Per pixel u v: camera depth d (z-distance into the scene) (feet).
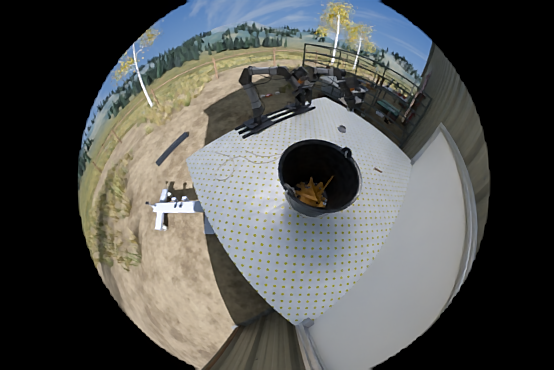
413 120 6.112
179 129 7.441
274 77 13.069
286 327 1.450
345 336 0.476
